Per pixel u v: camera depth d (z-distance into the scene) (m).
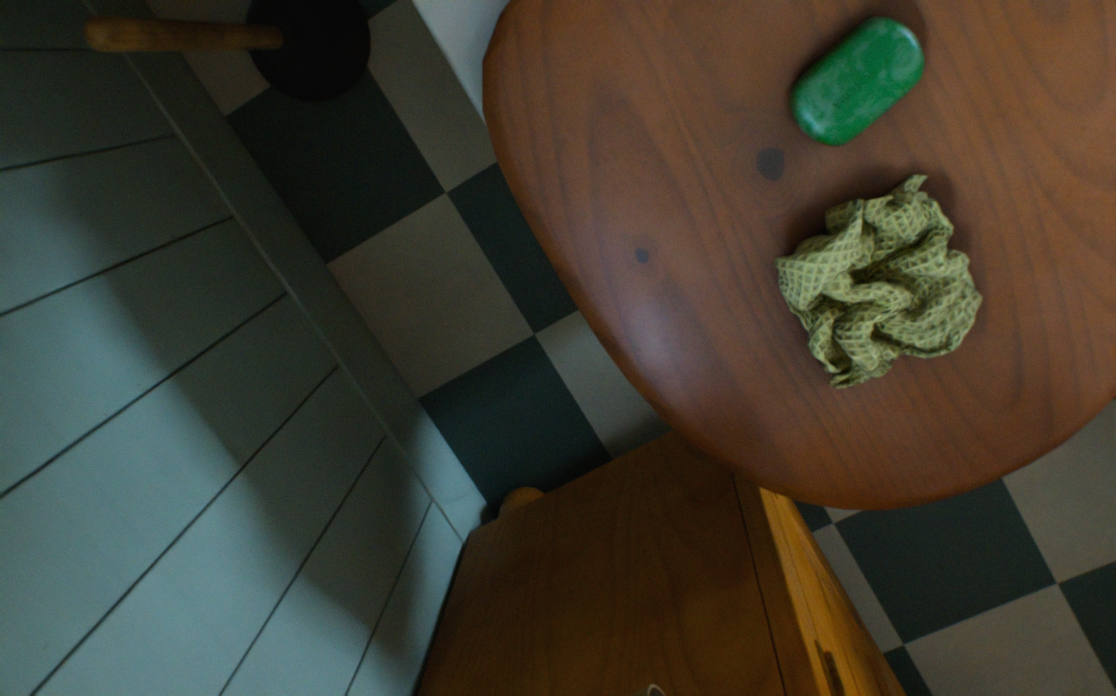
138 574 0.609
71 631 0.543
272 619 0.706
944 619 1.177
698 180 0.583
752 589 0.680
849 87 0.532
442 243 1.078
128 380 0.693
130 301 0.742
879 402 0.619
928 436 0.624
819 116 0.539
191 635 0.625
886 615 1.182
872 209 0.551
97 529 0.597
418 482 1.042
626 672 0.675
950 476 0.633
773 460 0.640
